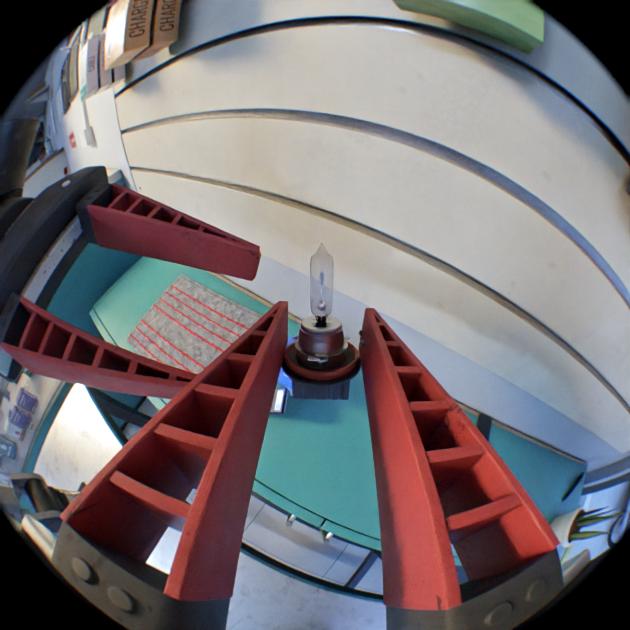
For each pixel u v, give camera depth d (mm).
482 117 97
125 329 403
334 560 622
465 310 226
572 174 77
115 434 268
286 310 95
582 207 86
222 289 483
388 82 112
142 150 296
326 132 169
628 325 87
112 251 532
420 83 102
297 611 135
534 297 165
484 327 225
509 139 97
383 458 50
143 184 381
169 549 171
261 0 62
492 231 155
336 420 352
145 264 514
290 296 426
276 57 121
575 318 141
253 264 105
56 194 56
